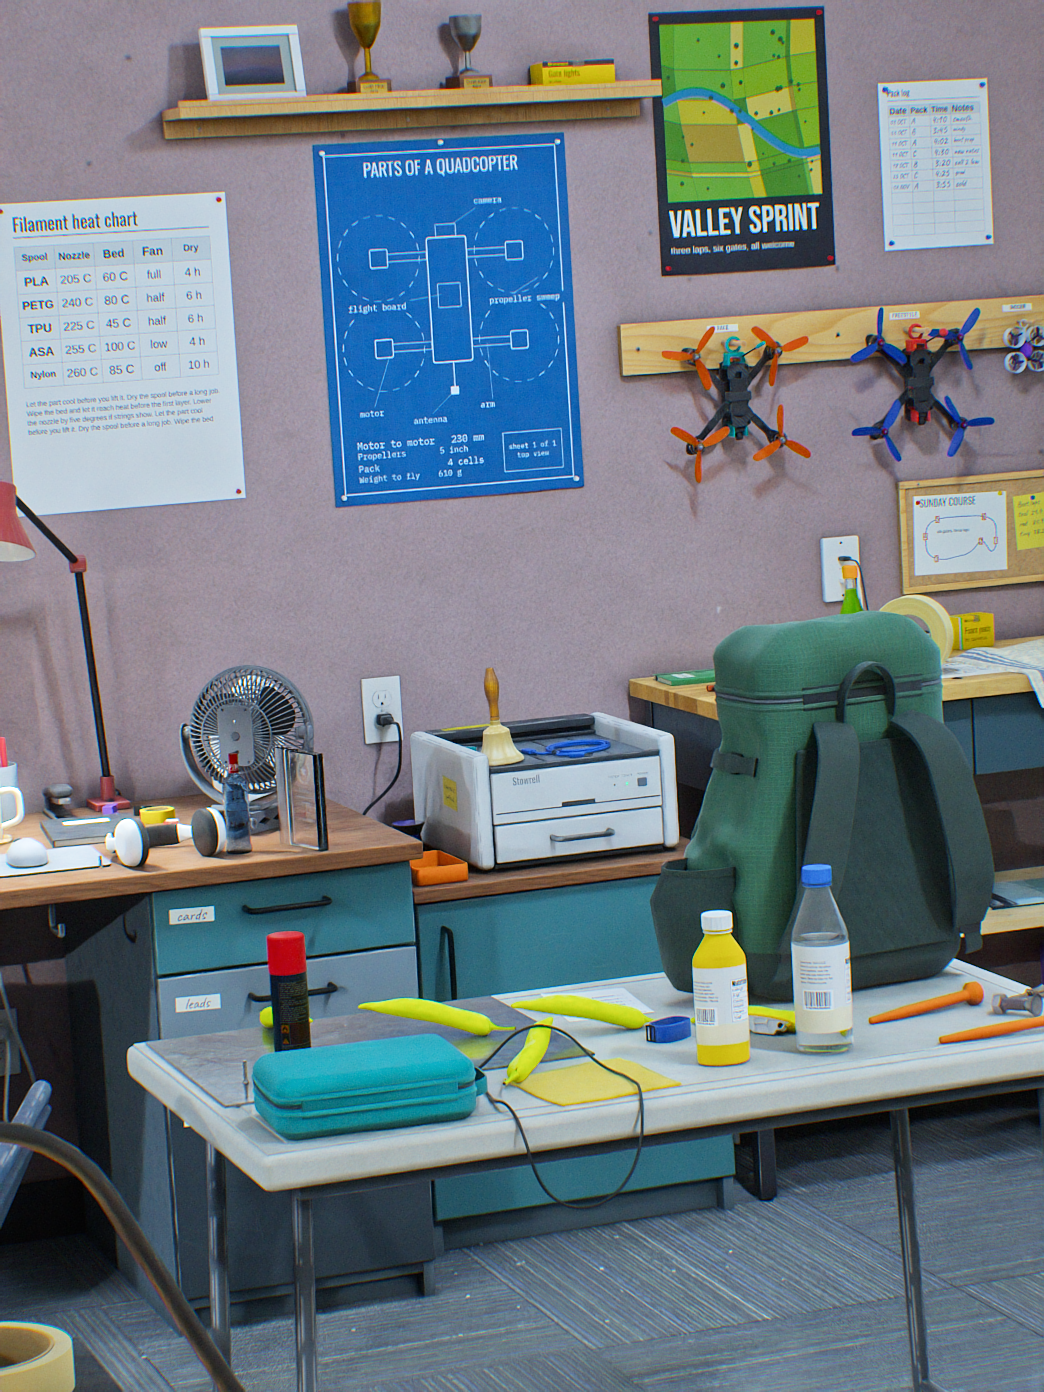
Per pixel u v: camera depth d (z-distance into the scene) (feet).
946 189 21.384
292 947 13.421
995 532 21.715
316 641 20.345
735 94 20.855
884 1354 17.283
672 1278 18.706
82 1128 19.943
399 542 20.452
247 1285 18.226
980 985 13.812
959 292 21.496
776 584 21.287
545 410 20.659
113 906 18.650
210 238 19.882
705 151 20.833
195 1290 18.133
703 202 20.864
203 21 19.744
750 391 20.809
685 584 21.086
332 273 20.145
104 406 19.775
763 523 21.216
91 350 19.720
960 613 21.726
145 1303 18.807
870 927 14.022
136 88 19.656
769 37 20.897
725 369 20.860
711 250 20.908
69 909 19.689
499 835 19.312
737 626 21.229
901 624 14.044
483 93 19.932
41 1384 6.311
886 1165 20.641
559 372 20.667
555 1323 18.063
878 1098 12.985
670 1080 12.886
